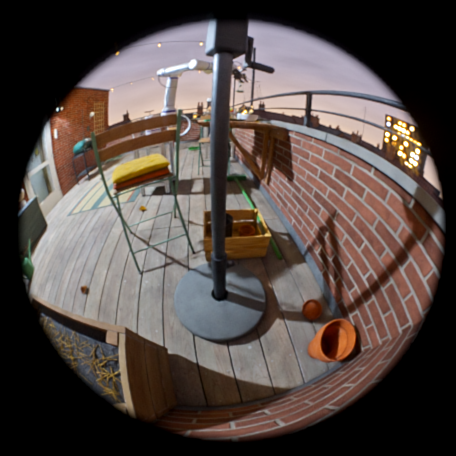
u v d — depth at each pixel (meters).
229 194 1.582
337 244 0.671
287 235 1.153
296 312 0.697
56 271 0.637
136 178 0.685
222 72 0.175
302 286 0.820
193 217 1.269
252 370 0.469
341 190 0.604
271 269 0.916
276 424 0.102
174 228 1.157
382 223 0.385
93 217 1.232
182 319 0.610
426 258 0.159
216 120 0.250
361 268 0.502
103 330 0.250
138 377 0.195
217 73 0.178
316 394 0.203
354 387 0.116
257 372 0.459
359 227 0.518
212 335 0.563
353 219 0.552
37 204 0.771
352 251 0.565
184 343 0.558
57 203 1.571
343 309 0.582
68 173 1.818
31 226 0.652
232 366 0.500
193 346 0.552
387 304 0.312
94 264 0.809
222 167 0.319
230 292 0.711
